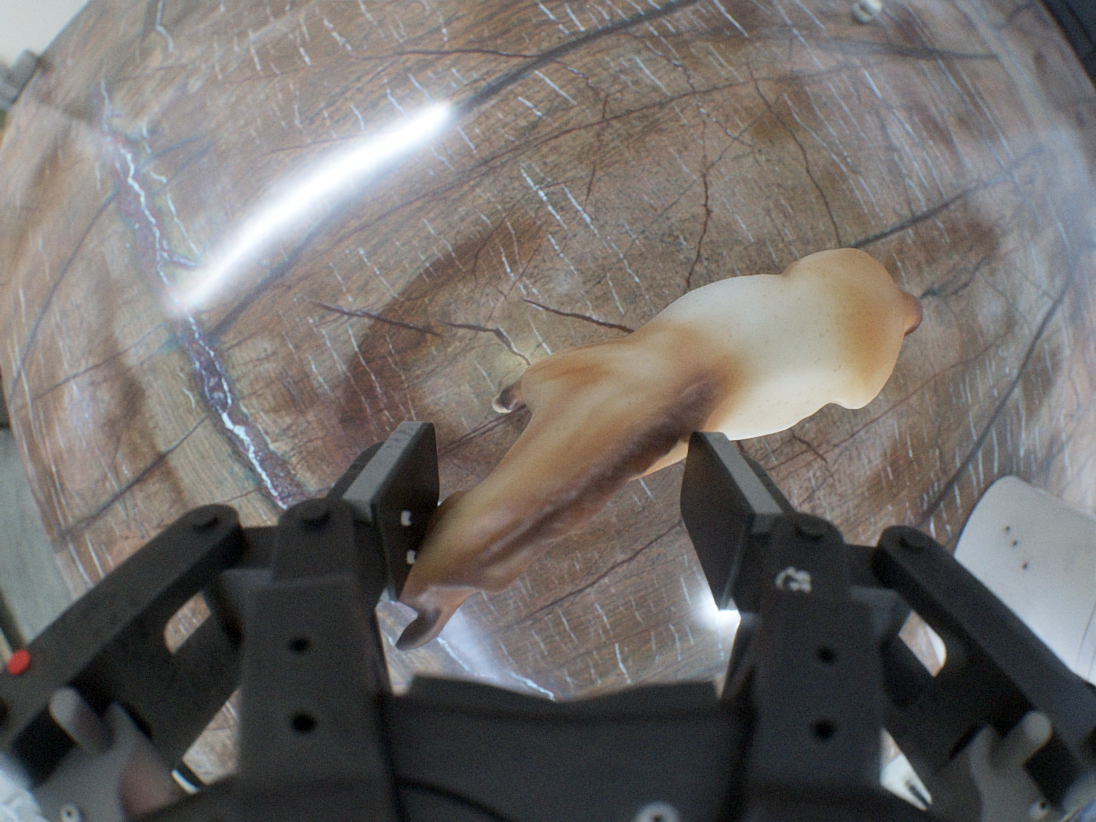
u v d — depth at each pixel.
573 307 0.232
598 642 0.240
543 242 0.231
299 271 0.227
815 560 0.054
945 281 0.238
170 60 0.214
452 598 0.085
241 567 0.055
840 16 0.228
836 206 0.234
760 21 0.227
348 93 0.223
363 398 0.231
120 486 0.228
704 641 0.242
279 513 0.232
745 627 0.066
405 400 0.232
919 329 0.239
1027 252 0.240
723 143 0.231
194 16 0.212
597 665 0.241
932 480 0.243
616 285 0.232
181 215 0.223
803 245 0.234
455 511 0.090
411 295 0.230
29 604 1.063
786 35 0.228
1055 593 0.144
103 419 0.226
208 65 0.217
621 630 0.240
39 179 0.211
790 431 0.238
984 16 0.230
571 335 0.233
